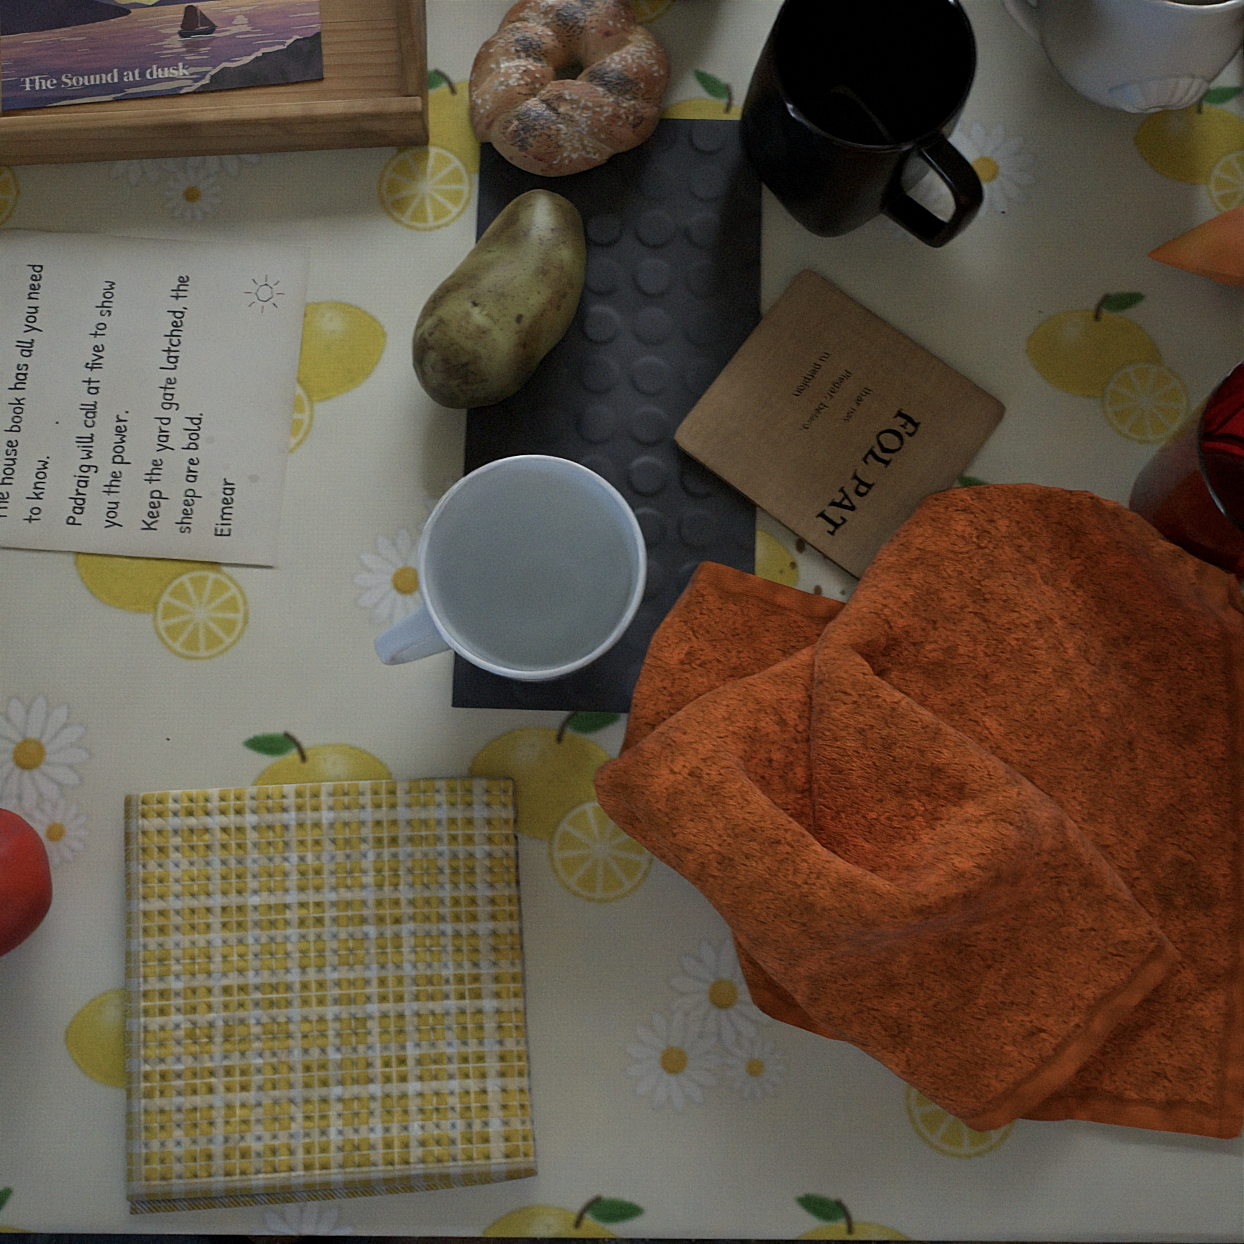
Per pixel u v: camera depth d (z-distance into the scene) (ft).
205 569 2.267
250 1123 2.094
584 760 2.210
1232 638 2.161
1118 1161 2.102
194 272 2.347
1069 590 2.203
